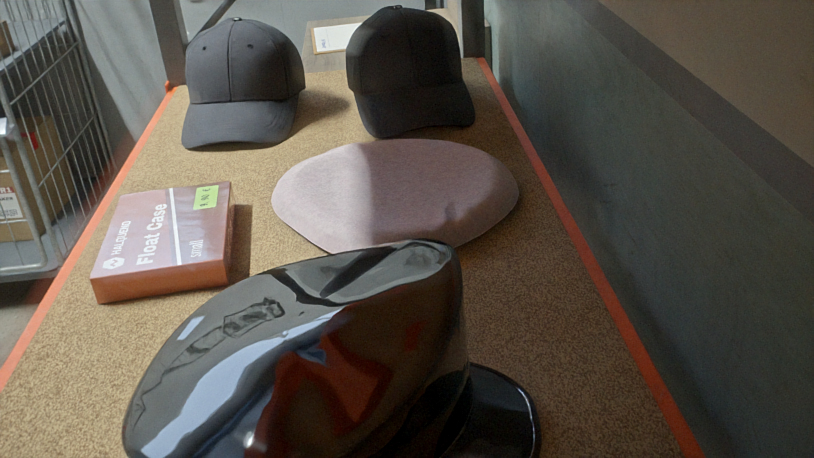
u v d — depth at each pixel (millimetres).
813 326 430
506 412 545
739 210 506
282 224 849
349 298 513
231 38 1069
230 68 1058
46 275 2653
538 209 834
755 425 514
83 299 746
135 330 694
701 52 539
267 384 473
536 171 921
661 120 627
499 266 740
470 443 514
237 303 583
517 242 777
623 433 539
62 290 763
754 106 472
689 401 629
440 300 465
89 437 577
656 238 667
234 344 523
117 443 569
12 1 2968
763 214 474
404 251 549
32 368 656
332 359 469
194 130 1061
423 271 499
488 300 692
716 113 525
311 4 2862
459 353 473
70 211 3039
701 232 570
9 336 2624
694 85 556
